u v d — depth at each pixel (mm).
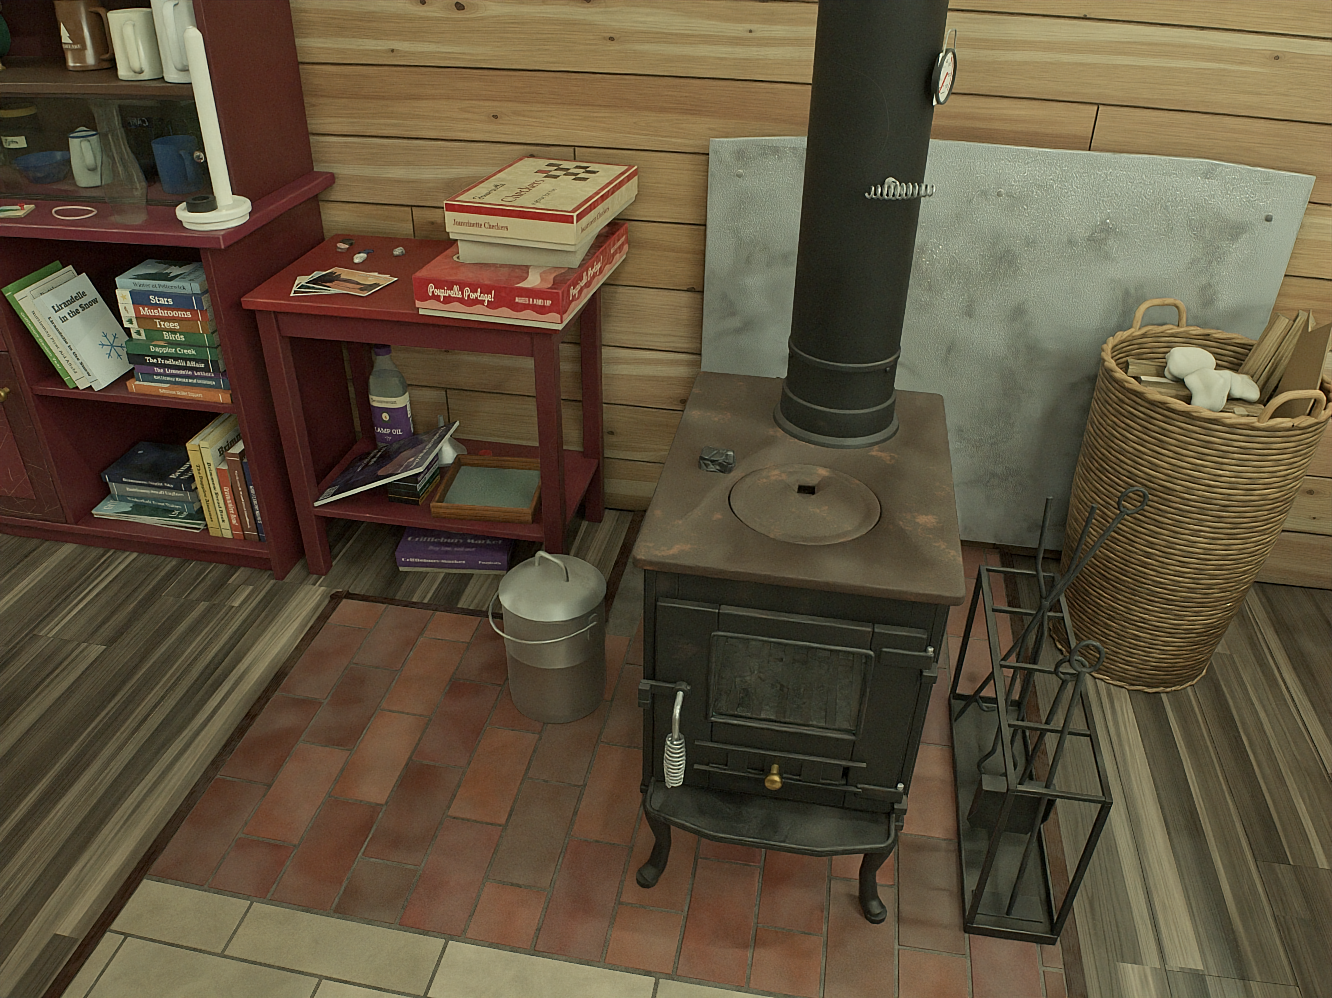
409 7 1866
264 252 1922
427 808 1619
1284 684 1914
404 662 1916
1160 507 1668
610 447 2308
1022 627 2045
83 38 1822
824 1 1148
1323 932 1449
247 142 1819
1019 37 1714
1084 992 1368
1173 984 1382
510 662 1759
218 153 1719
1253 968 1401
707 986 1368
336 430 2306
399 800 1631
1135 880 1532
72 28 1809
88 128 2097
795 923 1453
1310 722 1826
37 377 2008
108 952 1379
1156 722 1825
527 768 1699
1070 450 2066
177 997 1328
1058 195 1804
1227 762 1741
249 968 1369
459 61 1904
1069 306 1909
